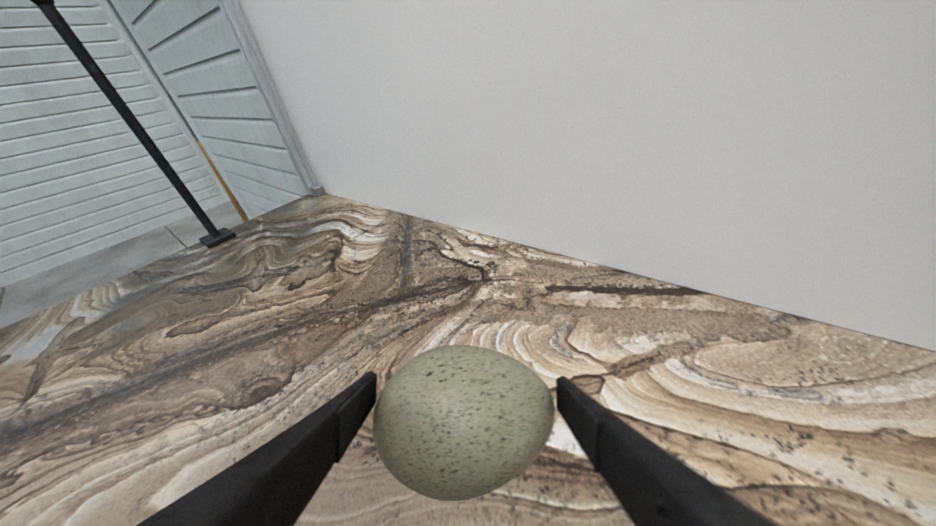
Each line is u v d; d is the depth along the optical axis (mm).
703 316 347
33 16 2368
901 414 245
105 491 280
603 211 396
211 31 1124
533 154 412
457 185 530
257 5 588
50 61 2481
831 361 287
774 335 316
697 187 320
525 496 234
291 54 608
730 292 358
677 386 287
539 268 457
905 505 204
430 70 436
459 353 121
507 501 233
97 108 2734
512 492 237
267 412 323
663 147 319
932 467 217
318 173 819
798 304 324
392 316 416
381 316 419
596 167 371
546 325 367
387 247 569
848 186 257
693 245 354
